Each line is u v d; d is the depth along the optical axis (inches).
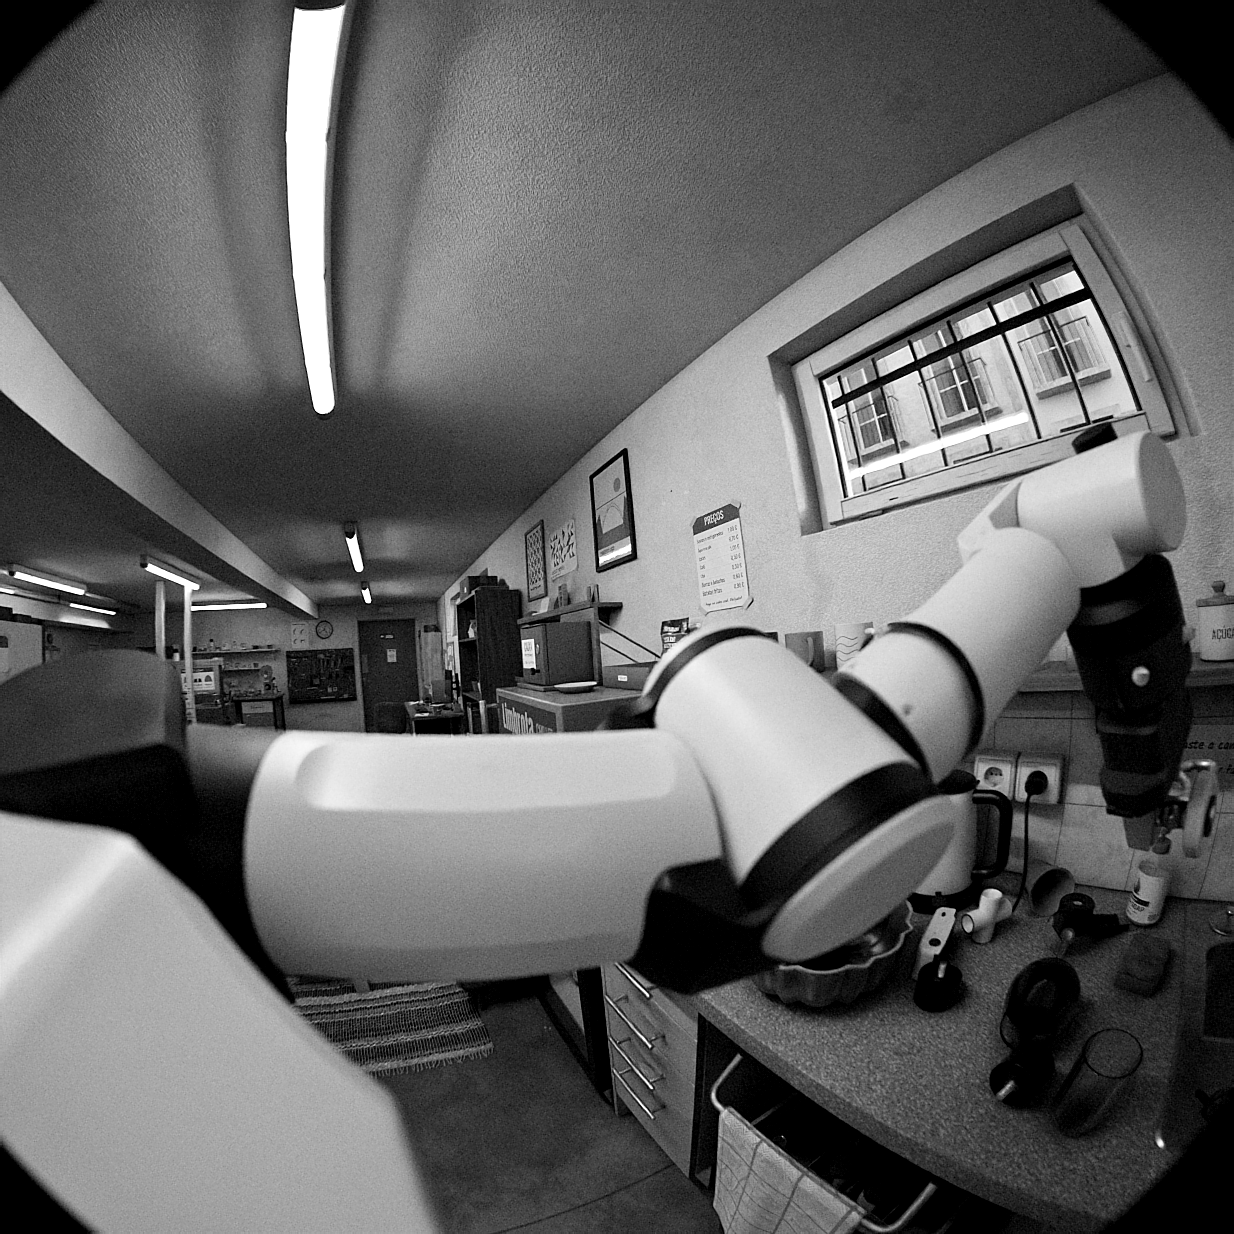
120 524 53.93
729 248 32.87
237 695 223.49
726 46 12.92
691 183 25.49
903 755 4.87
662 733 6.57
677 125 19.92
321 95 11.65
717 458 50.84
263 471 67.88
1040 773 19.56
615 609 74.68
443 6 9.23
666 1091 23.89
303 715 249.43
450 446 72.93
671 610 60.79
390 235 27.82
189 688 132.20
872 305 31.61
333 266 29.46
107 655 4.69
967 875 20.46
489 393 57.71
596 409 65.35
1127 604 5.60
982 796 20.79
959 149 15.82
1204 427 9.09
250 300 29.77
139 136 8.51
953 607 6.48
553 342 47.69
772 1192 8.82
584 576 84.85
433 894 4.06
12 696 2.79
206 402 43.07
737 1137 11.67
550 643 48.57
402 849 4.17
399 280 33.61
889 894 4.45
